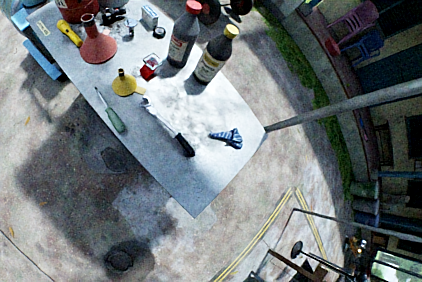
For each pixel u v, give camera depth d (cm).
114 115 40.0
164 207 120.6
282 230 164.8
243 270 146.9
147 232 116.1
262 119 152.7
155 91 46.3
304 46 181.4
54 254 90.5
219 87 53.6
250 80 149.0
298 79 180.7
